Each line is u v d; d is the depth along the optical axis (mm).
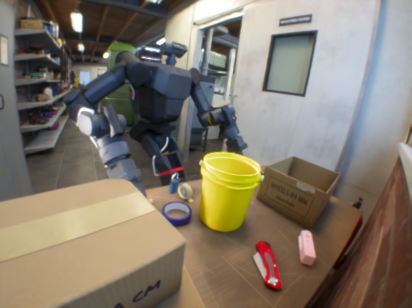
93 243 147
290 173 881
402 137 786
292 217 603
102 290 114
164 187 707
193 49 2469
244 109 1745
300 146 1310
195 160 3190
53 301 90
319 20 1030
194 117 3252
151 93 815
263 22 1413
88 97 635
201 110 1094
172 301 192
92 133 466
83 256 131
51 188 1743
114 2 2541
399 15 663
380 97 862
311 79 1169
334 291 498
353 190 1054
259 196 705
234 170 600
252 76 1612
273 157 1527
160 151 943
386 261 205
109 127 478
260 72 1531
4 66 917
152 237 169
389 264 188
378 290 162
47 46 2820
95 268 124
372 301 157
